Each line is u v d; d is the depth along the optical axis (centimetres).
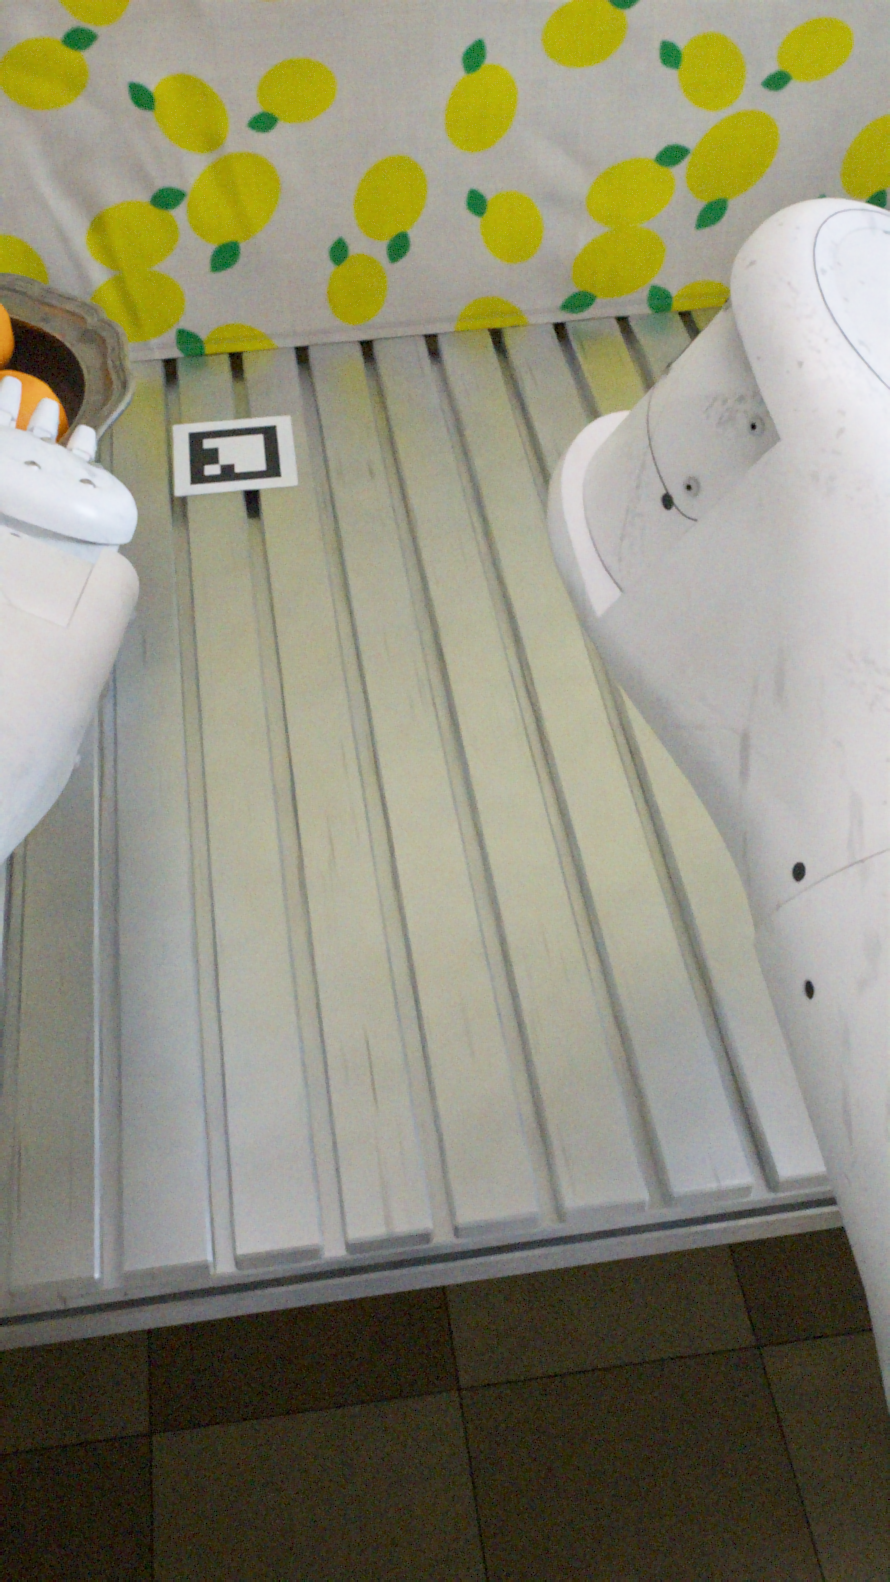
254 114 92.8
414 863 73.9
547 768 79.6
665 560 35.6
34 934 71.4
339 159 95.4
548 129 96.0
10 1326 64.3
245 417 100.6
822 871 31.4
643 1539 122.8
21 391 82.2
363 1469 126.7
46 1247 61.2
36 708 45.4
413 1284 66.6
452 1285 137.1
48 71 89.4
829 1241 139.3
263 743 79.4
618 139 97.1
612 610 37.1
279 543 90.1
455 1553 122.3
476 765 78.1
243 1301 65.4
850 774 31.5
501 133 95.8
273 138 94.0
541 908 72.0
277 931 71.4
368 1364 132.5
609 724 79.9
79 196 94.7
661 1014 68.0
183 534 92.7
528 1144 65.3
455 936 71.0
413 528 91.0
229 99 92.0
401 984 70.8
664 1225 66.9
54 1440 128.6
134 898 72.8
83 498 53.8
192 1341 134.0
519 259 101.8
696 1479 125.8
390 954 71.9
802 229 34.0
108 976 71.3
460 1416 129.4
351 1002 68.7
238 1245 61.1
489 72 93.1
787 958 32.1
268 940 71.0
